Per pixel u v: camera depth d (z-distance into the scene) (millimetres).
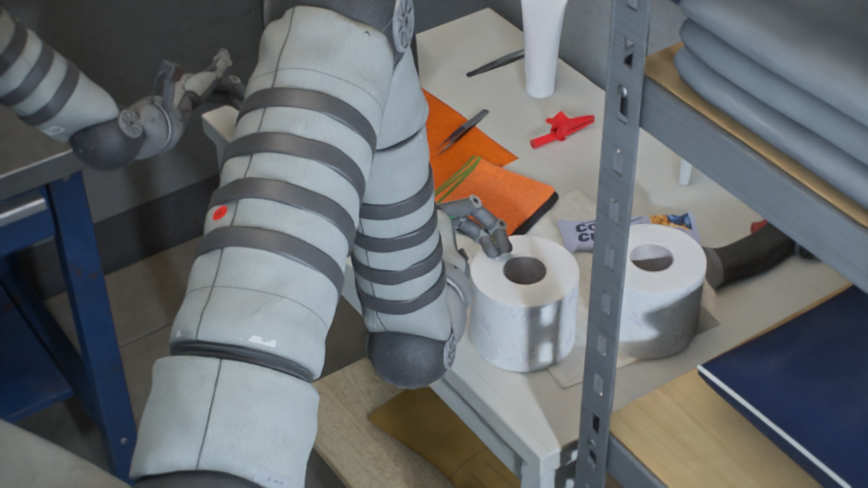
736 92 1035
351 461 2177
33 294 2638
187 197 2958
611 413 1372
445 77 1961
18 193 1960
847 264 979
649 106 1097
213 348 898
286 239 928
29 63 1491
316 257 937
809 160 988
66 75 1520
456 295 1354
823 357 1303
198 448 872
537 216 1721
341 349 2782
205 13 2739
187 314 915
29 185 1963
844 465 1233
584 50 1959
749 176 1030
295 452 896
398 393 2283
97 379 2286
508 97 1925
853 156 962
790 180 997
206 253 942
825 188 989
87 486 1170
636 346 1542
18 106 1510
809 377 1288
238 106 1800
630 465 1333
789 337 1334
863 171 962
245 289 913
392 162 1148
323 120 971
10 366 2471
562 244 1696
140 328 2828
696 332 1583
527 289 1496
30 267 2822
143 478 890
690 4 1031
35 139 1991
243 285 914
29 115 1521
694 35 1046
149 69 2733
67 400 2683
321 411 2254
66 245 2107
